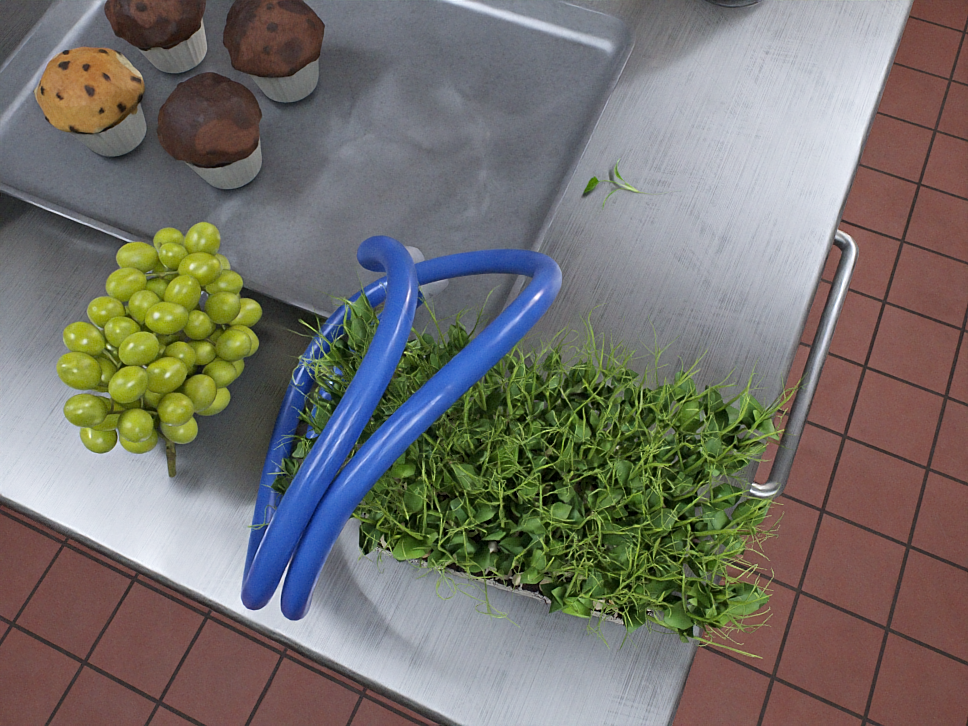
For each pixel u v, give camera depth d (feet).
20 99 2.109
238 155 1.825
